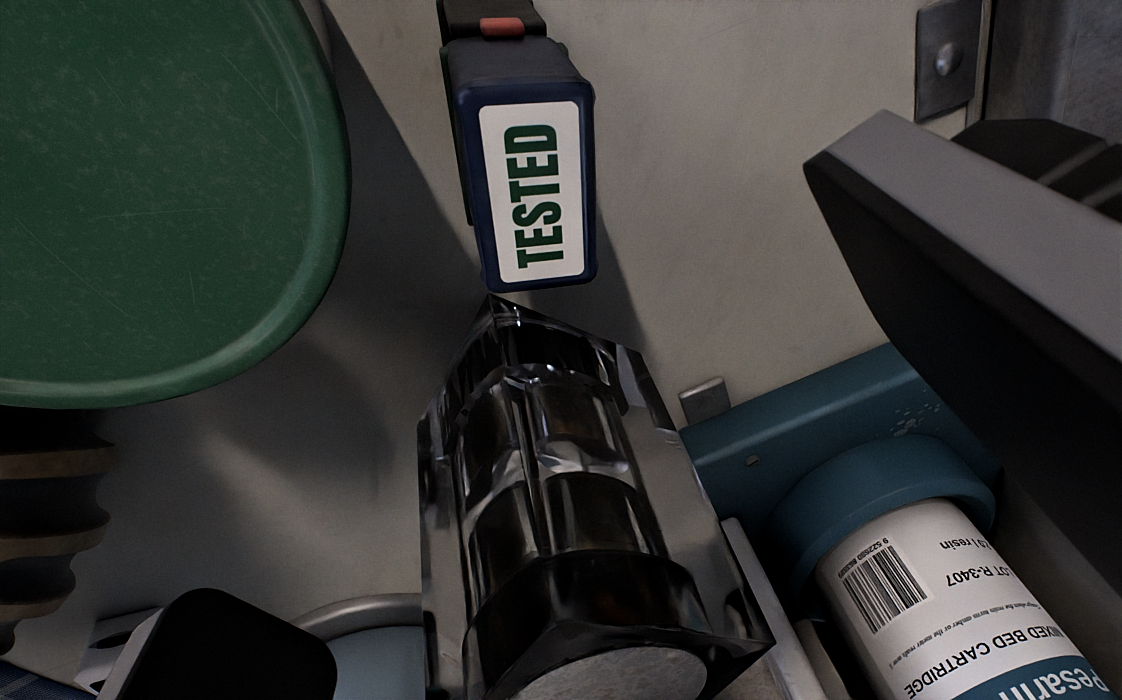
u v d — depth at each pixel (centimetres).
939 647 28.1
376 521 32.4
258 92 12.3
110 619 31.7
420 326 25.8
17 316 13.8
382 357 26.3
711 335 30.1
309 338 24.9
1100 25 24.4
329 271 14.7
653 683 18.6
